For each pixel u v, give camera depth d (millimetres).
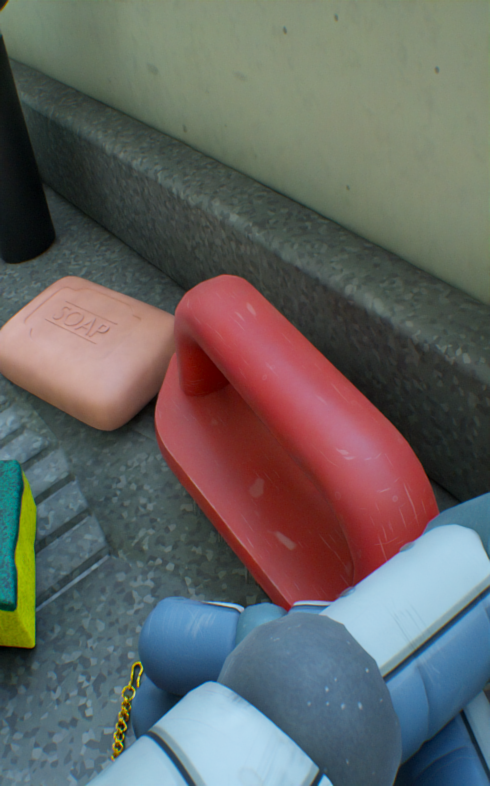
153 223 415
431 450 288
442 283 283
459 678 84
